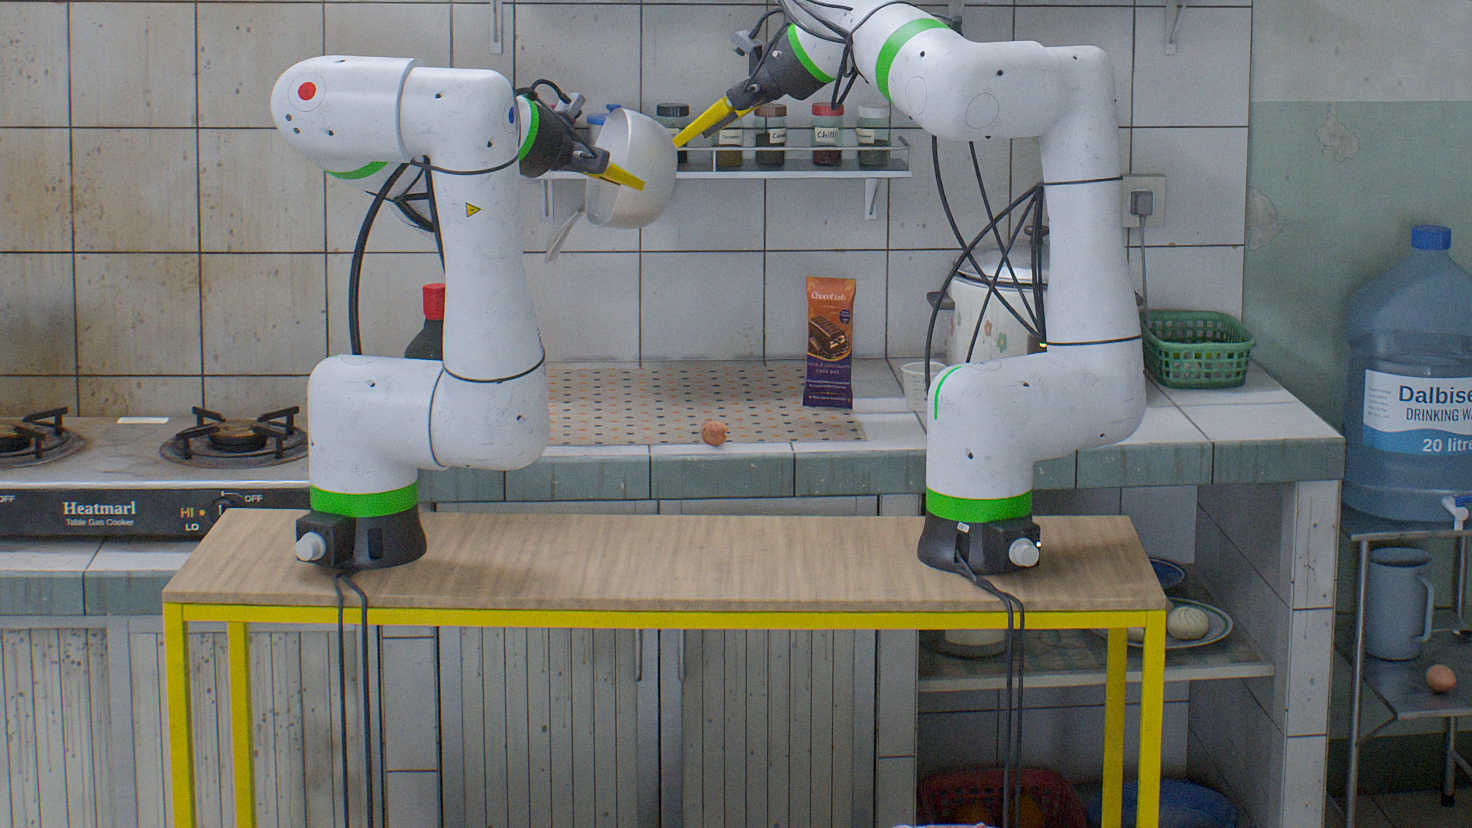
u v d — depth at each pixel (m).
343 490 2.886
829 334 3.527
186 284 3.697
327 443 2.887
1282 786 3.468
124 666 3.192
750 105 3.445
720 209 3.819
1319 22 3.954
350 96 2.746
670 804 3.322
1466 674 3.712
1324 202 3.983
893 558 2.993
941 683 3.434
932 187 3.869
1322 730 3.469
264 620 2.790
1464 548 4.004
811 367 3.535
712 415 3.485
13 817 3.209
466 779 3.277
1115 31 3.893
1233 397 3.653
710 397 3.590
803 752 3.349
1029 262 3.584
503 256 2.808
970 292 3.586
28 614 3.143
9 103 3.630
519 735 3.284
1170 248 3.940
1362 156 3.986
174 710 2.791
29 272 3.657
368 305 3.745
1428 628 3.734
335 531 2.849
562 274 3.789
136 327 3.691
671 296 3.819
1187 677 3.492
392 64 2.771
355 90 2.748
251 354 3.723
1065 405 2.985
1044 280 3.549
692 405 3.540
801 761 3.350
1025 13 3.867
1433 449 3.701
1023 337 3.547
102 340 3.684
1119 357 3.043
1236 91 3.934
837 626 2.835
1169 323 3.951
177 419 3.600
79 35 3.638
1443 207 4.017
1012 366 2.991
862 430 3.421
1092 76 3.073
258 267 3.713
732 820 3.342
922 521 3.152
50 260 3.661
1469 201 4.024
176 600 2.780
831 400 3.542
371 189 2.944
